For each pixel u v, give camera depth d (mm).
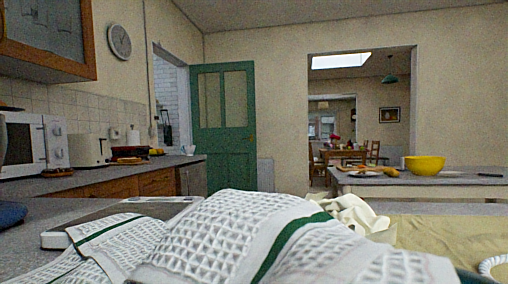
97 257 242
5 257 314
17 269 282
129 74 2336
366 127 7540
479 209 453
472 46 3497
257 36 3974
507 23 3407
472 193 1505
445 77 3582
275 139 4057
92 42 1507
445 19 3525
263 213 176
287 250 132
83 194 1133
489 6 3426
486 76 3497
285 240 143
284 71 3948
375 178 1591
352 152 5146
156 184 1702
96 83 1956
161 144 4399
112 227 320
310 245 128
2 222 400
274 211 179
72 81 1538
